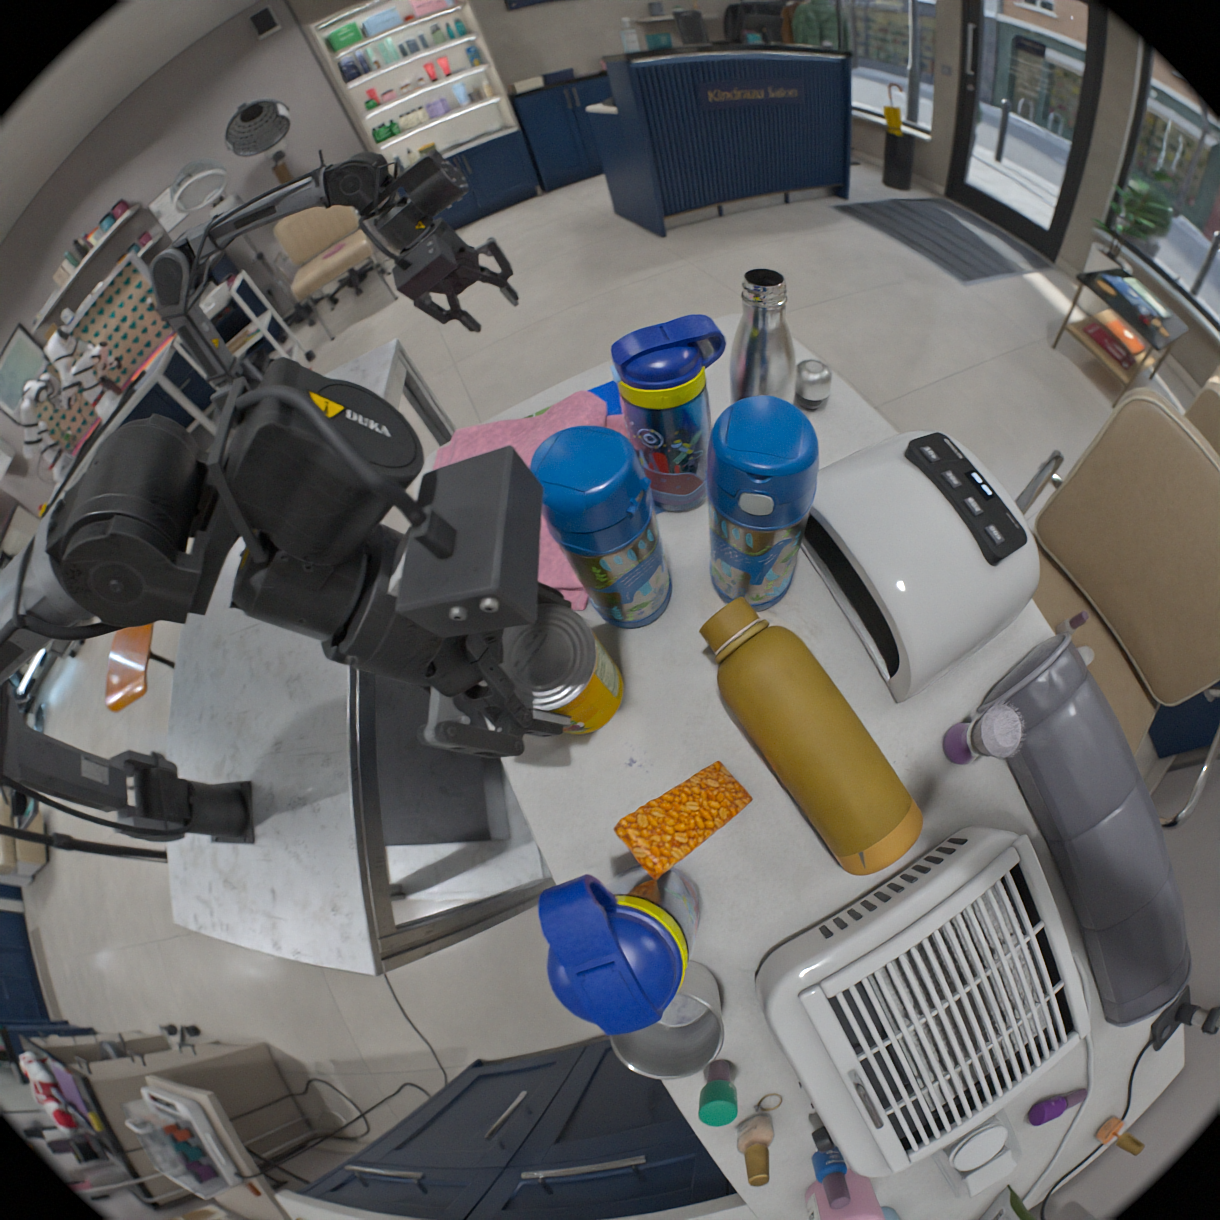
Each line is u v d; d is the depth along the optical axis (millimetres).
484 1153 400
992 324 1428
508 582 168
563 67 1872
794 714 291
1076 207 1104
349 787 434
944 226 1791
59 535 97
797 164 1761
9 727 152
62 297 1261
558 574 446
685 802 313
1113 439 399
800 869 325
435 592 167
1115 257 983
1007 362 1338
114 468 107
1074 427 1173
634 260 1955
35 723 1951
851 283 1641
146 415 2255
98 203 964
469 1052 886
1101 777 225
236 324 2520
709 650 408
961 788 315
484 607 163
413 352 2001
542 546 449
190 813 362
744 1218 178
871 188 2076
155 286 315
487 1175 335
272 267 2344
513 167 2355
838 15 1056
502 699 274
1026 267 1564
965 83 1040
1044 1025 171
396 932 419
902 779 332
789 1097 241
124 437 114
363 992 988
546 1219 227
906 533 311
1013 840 234
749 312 334
